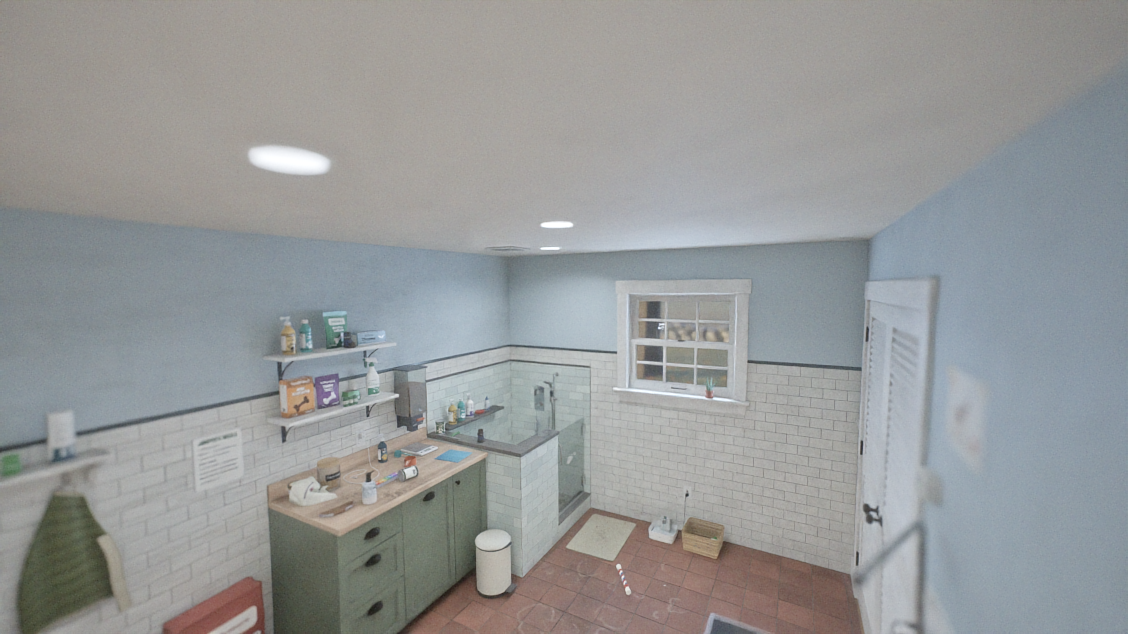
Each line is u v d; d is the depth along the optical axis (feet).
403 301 11.107
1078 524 2.385
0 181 4.368
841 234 9.026
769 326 11.261
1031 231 2.925
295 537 8.053
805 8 1.656
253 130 2.859
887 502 7.099
